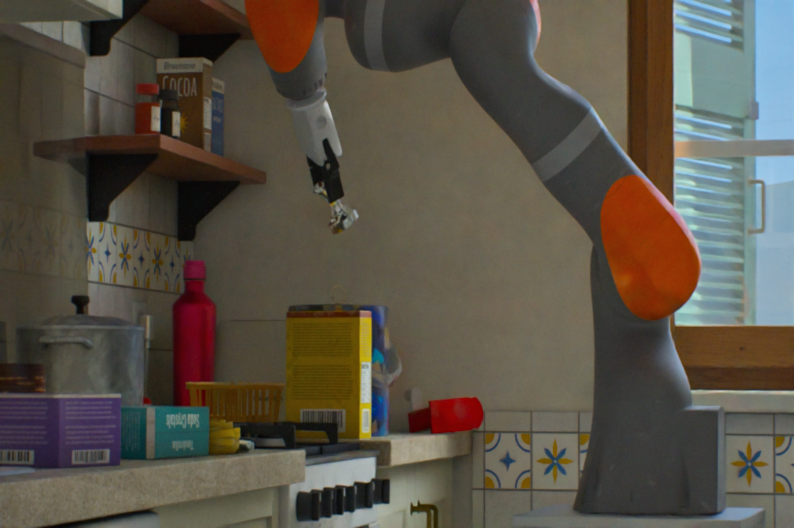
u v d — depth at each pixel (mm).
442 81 4631
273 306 4690
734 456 4466
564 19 4581
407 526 4135
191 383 3929
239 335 4479
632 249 3674
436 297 4616
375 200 4652
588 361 4543
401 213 4639
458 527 4587
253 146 4713
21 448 2501
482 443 4576
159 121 4148
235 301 4708
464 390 4596
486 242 4598
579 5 4576
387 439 3867
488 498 4569
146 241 4418
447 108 4627
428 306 4619
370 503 3621
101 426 2533
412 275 4628
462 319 4602
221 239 4720
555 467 4542
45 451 2483
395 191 4643
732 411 4407
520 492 4555
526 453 4555
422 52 3765
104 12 3254
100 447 2532
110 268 4208
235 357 4478
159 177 4502
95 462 2524
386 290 4639
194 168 4340
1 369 3092
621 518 3600
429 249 4623
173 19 4435
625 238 3677
